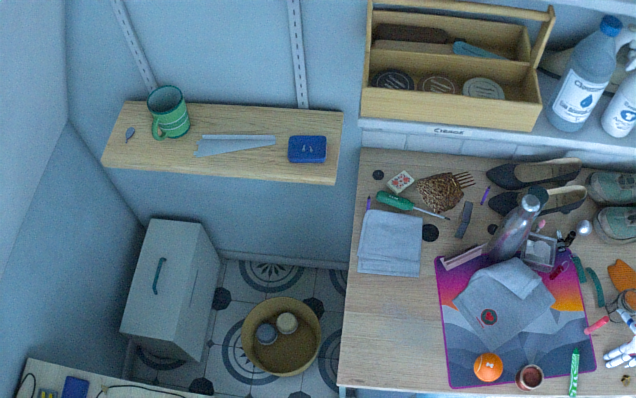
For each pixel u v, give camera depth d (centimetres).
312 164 116.0
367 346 110.3
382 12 94.2
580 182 131.1
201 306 194.3
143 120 124.3
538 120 89.2
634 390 101.4
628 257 119.0
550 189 123.5
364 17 99.3
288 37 106.4
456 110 85.4
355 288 117.5
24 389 118.1
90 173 157.1
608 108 85.1
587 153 127.8
